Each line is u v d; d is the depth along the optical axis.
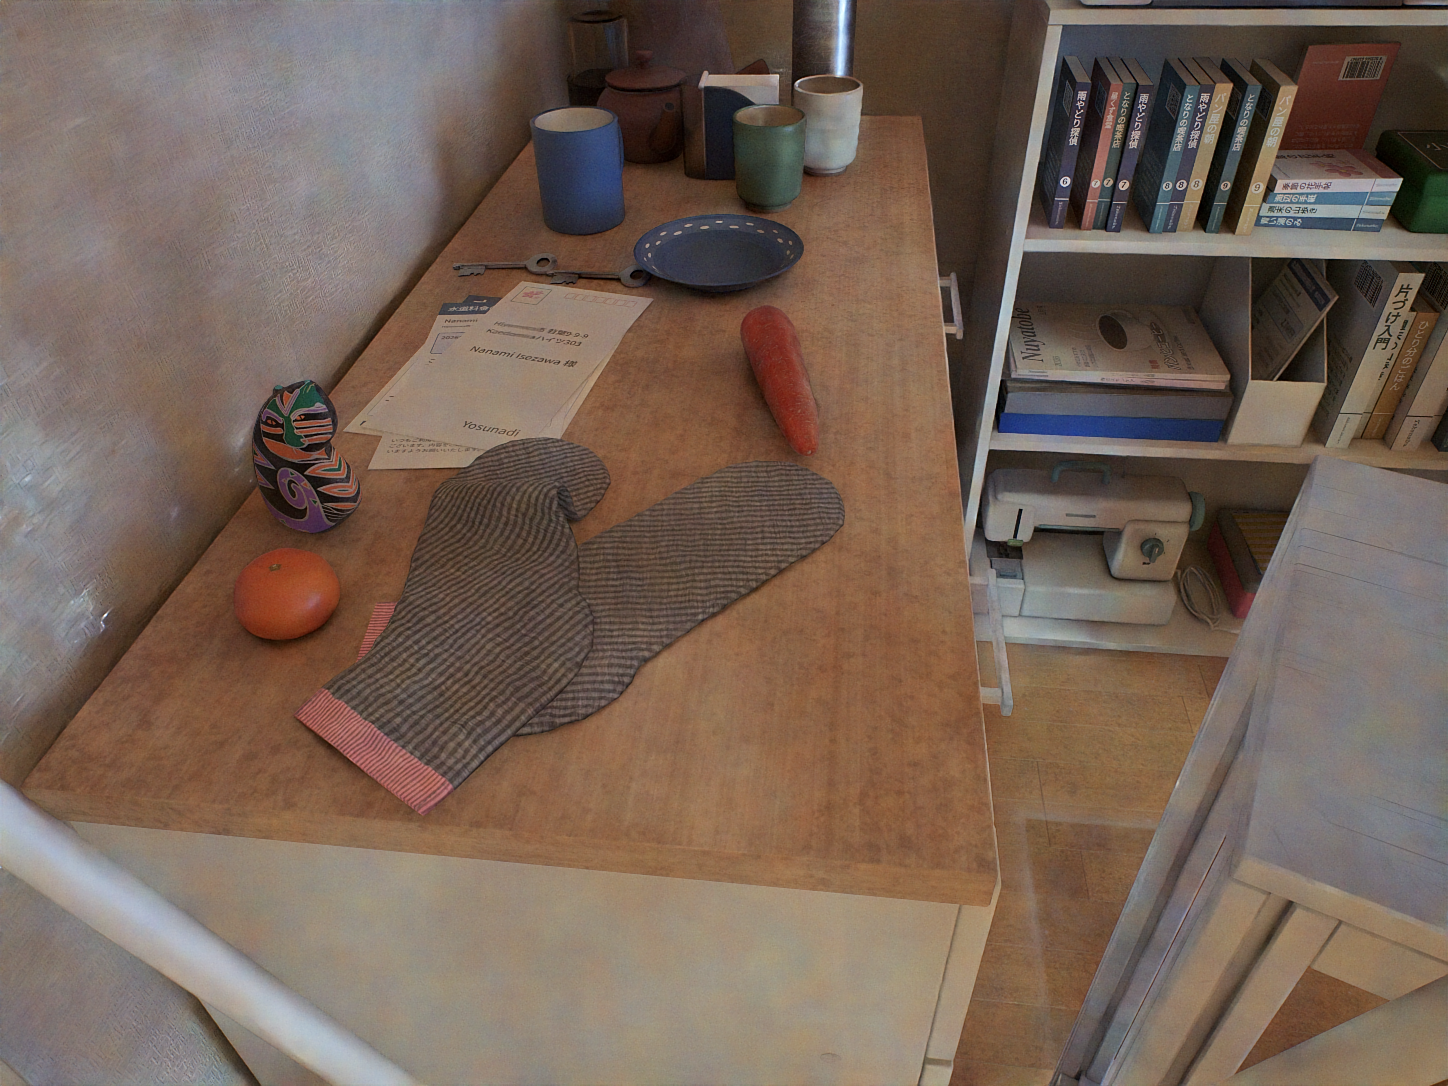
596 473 0.636
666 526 0.593
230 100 0.634
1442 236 1.246
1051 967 1.270
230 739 0.484
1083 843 1.406
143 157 0.559
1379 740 0.432
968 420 1.586
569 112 0.932
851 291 0.834
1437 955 0.372
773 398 0.665
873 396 0.708
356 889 0.507
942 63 1.443
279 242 0.698
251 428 0.677
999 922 1.318
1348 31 1.329
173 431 0.598
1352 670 0.463
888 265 0.871
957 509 0.607
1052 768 1.505
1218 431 1.432
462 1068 0.632
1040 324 1.516
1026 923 1.316
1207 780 0.725
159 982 0.615
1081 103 1.195
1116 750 1.528
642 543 0.582
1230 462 1.760
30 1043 0.515
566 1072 0.617
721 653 0.520
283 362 0.711
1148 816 1.437
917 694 0.495
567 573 0.557
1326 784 0.415
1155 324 1.507
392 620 0.531
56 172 0.498
